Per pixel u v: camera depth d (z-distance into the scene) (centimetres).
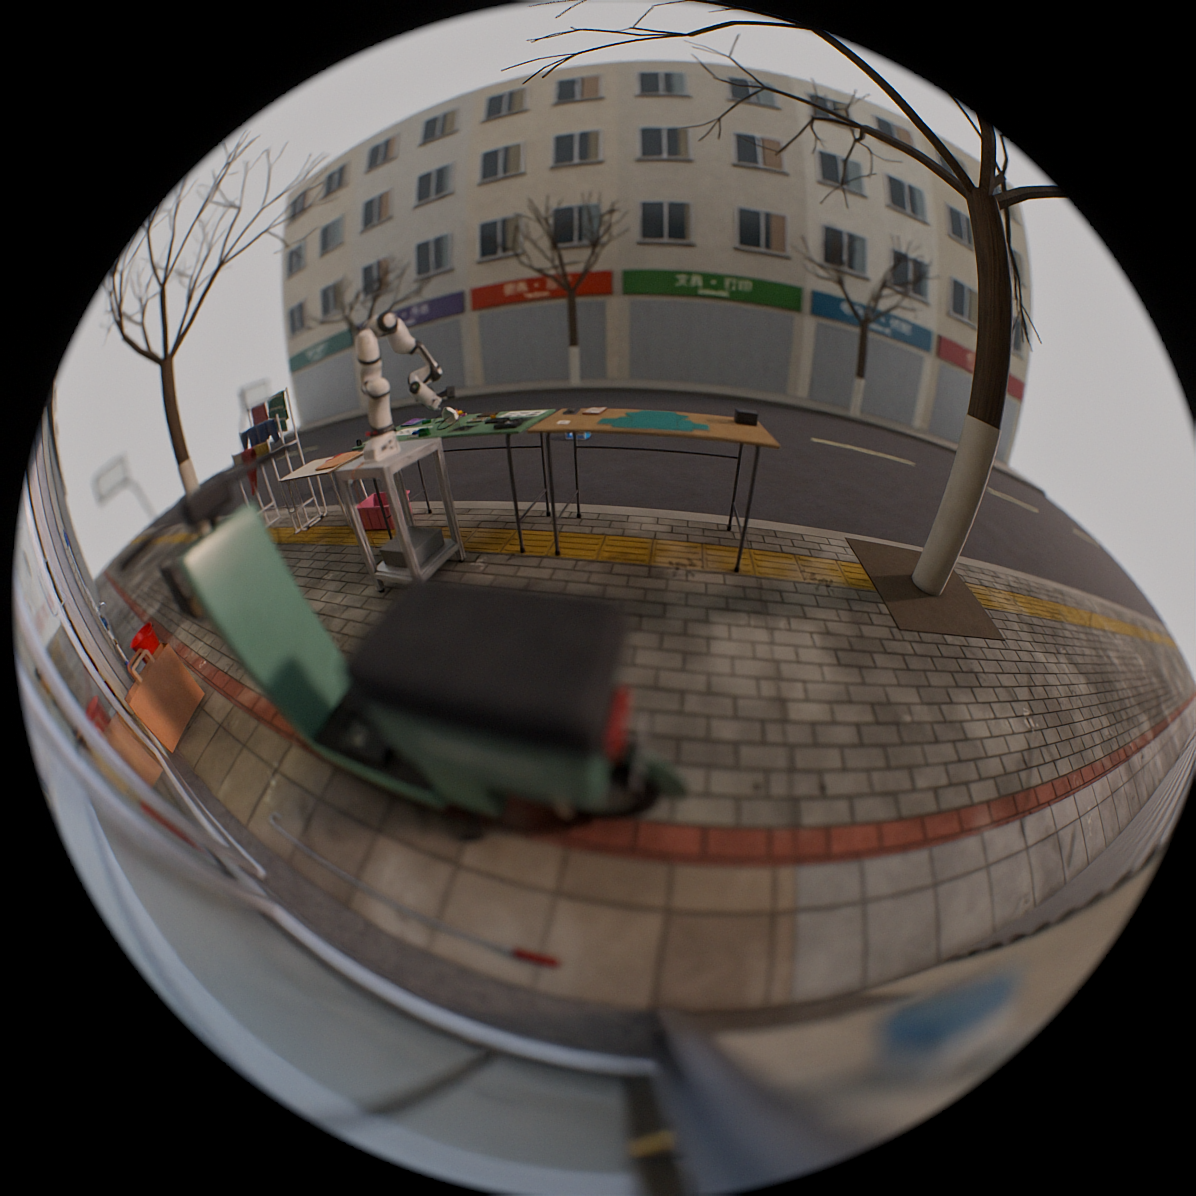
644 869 87.4
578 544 225.7
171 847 24.8
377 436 142.4
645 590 189.5
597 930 73.0
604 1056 38.3
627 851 92.2
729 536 234.2
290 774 97.4
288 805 87.3
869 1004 31.7
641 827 97.9
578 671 52.3
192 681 107.9
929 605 177.1
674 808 102.4
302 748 107.7
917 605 177.2
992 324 82.9
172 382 157.0
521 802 103.5
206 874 31.9
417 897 74.7
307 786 95.5
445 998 51.1
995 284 65.7
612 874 86.3
